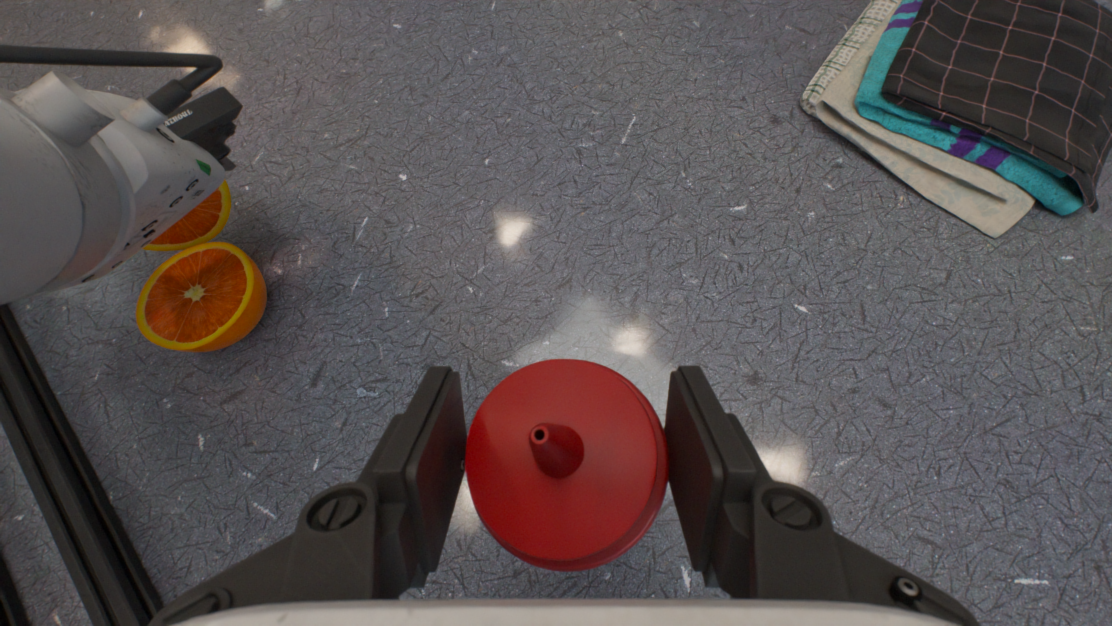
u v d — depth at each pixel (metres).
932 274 0.296
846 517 0.250
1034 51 0.313
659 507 0.113
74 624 0.263
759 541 0.070
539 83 0.385
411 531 0.086
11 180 0.122
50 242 0.139
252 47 0.432
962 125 0.296
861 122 0.323
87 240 0.158
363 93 0.398
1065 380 0.267
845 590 0.063
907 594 0.065
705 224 0.323
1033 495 0.247
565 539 0.098
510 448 0.106
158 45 0.444
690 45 0.387
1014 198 0.299
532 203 0.342
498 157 0.360
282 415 0.298
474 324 0.310
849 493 0.255
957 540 0.242
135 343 0.326
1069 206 0.295
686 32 0.393
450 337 0.308
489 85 0.389
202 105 0.242
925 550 0.242
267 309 0.328
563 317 0.307
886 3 0.369
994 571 0.236
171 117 0.231
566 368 0.112
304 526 0.072
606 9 0.411
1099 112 0.304
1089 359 0.270
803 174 0.332
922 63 0.314
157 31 0.452
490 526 0.101
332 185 0.364
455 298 0.318
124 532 0.277
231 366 0.314
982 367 0.273
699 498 0.091
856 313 0.291
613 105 0.370
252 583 0.069
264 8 0.451
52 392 0.316
